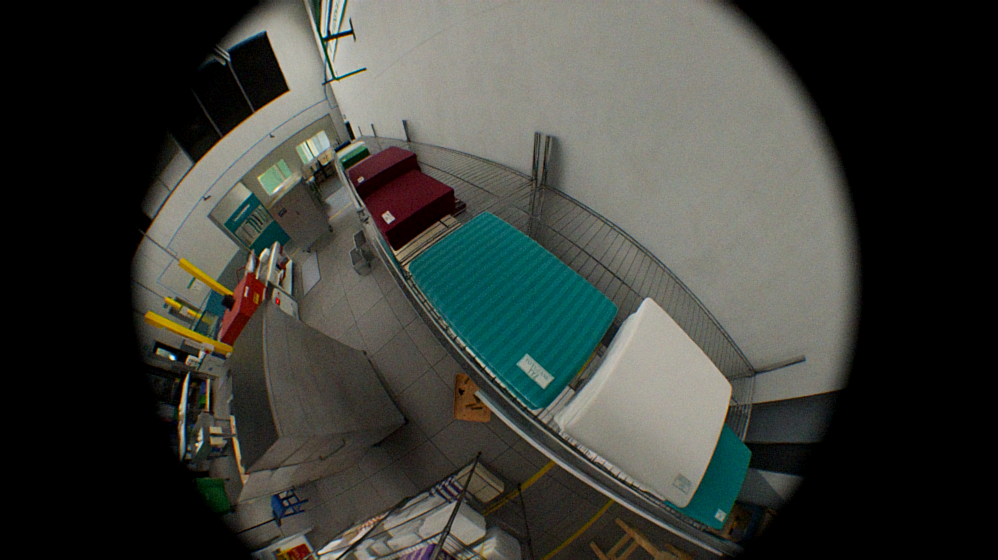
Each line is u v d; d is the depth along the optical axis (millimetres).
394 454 1317
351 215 3521
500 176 843
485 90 498
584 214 645
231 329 721
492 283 370
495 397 150
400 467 1234
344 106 1947
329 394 786
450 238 438
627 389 207
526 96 433
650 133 269
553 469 1247
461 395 1702
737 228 198
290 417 379
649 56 120
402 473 1192
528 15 168
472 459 1293
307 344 885
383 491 1005
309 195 2335
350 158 920
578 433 186
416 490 1086
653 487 106
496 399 149
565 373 280
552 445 122
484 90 500
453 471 1270
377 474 1128
